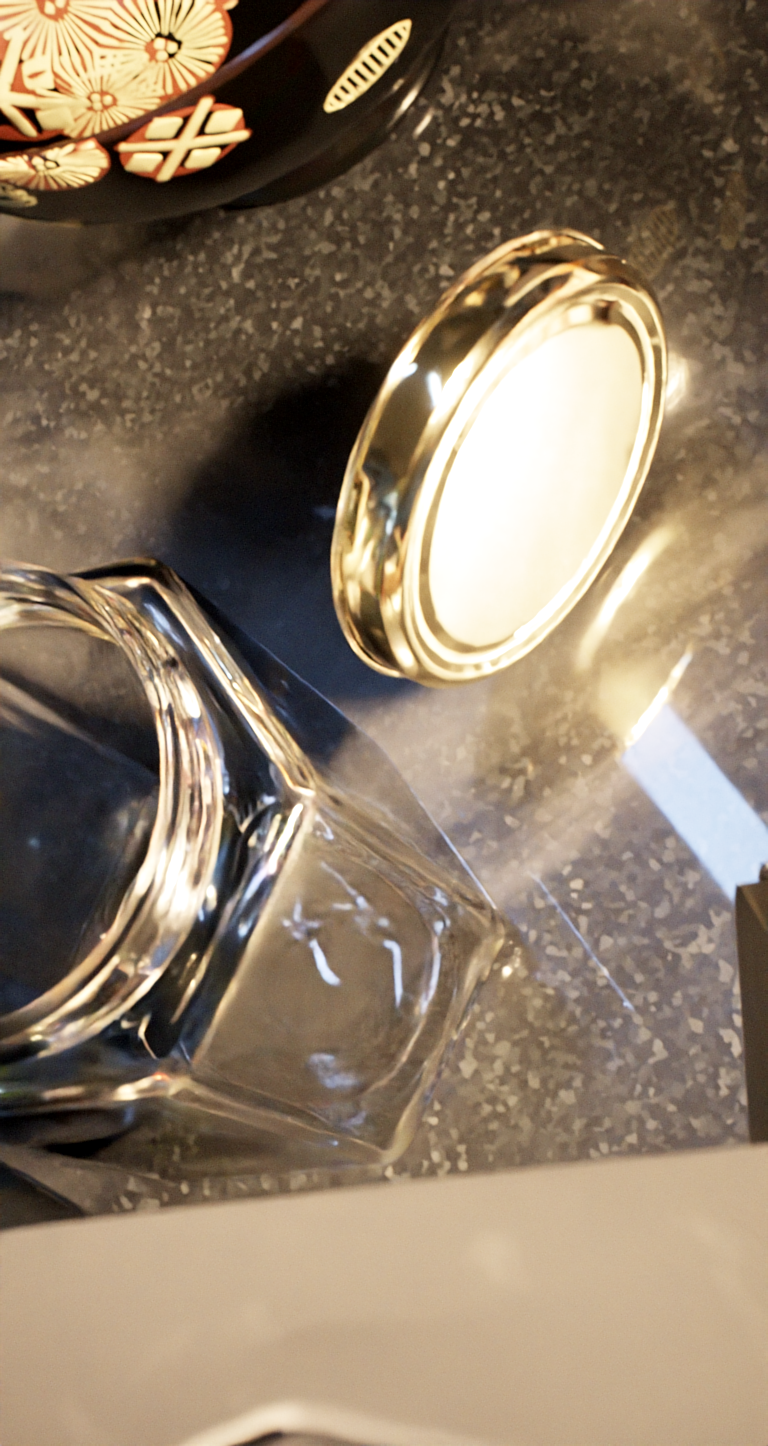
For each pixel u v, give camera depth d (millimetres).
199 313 364
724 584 314
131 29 273
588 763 319
